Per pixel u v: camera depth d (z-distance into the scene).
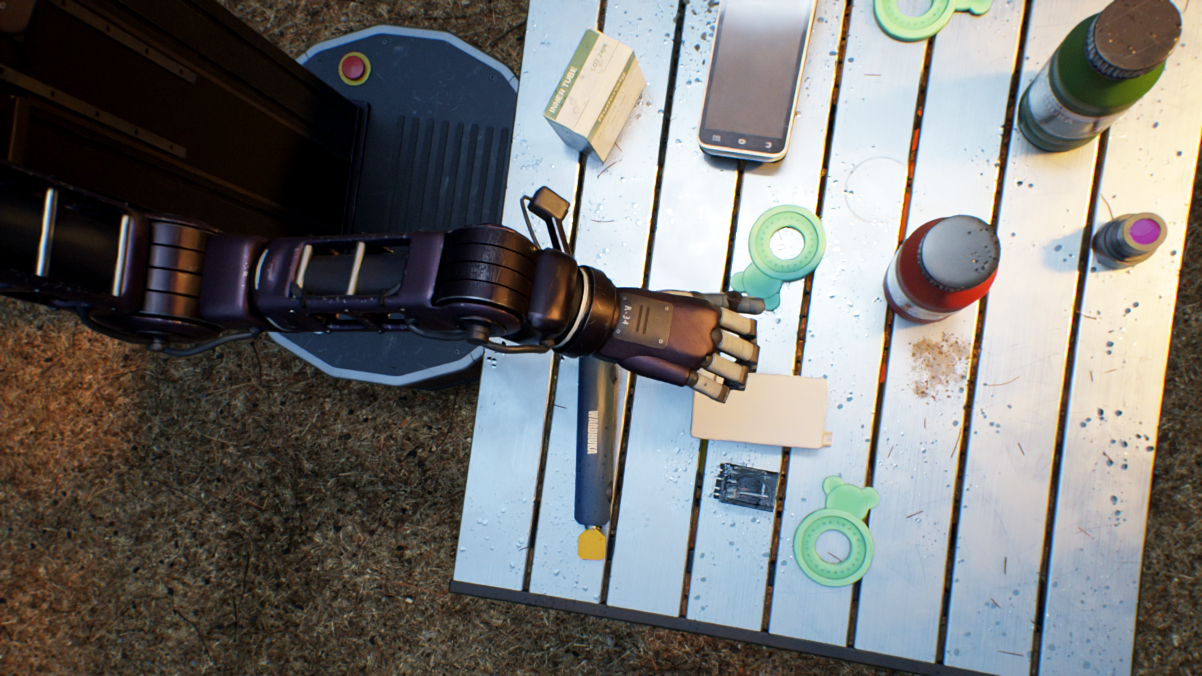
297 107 1.434
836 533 1.020
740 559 1.033
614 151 1.069
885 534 1.013
